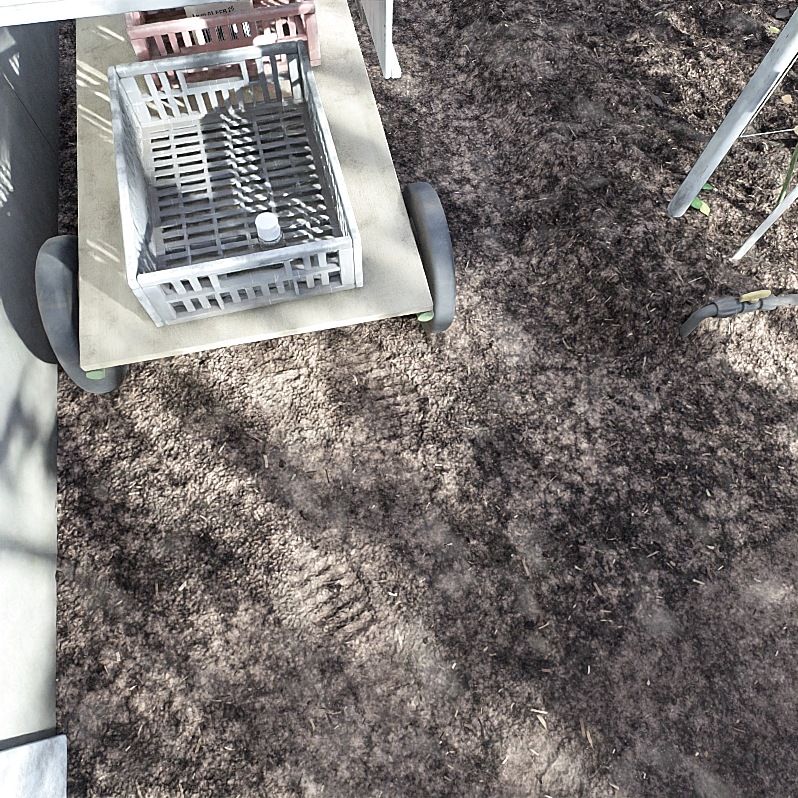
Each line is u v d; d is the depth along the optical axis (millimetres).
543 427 1048
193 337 832
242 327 841
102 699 858
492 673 887
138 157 903
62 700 855
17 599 809
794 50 826
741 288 1086
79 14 550
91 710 851
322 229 897
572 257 1129
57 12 544
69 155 1265
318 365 1084
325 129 836
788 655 910
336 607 918
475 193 1256
